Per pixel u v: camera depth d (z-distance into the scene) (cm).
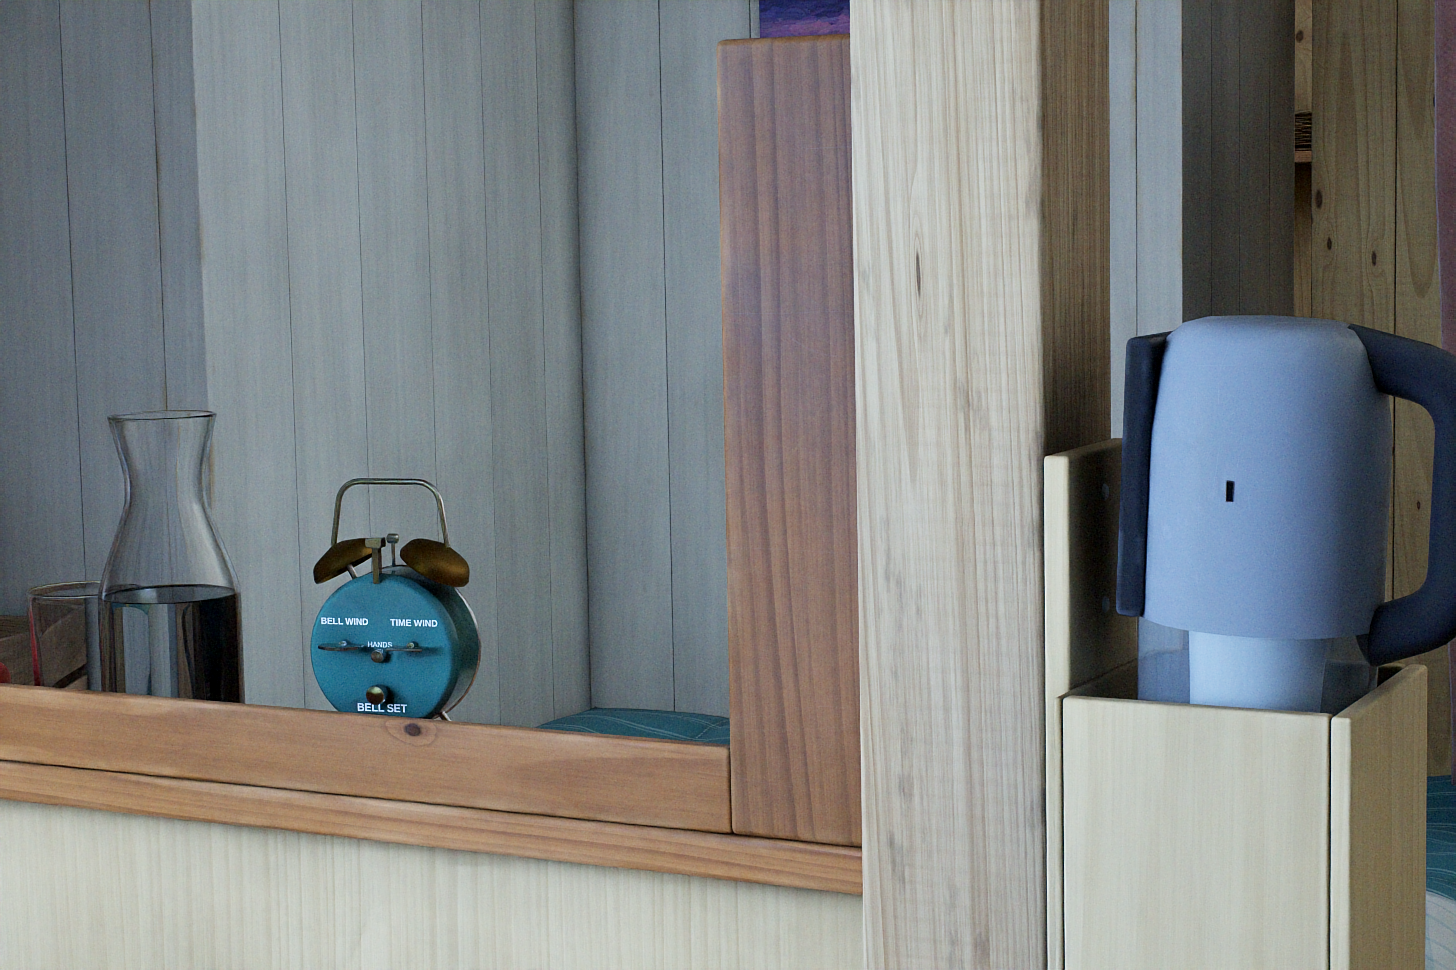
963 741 118.3
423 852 148.8
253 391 313.0
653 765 138.0
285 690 320.3
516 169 362.7
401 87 337.9
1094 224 119.9
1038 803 116.9
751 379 133.1
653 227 372.2
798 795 134.3
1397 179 374.2
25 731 157.5
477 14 352.9
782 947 139.0
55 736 156.5
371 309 333.6
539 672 372.1
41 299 315.3
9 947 163.8
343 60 326.7
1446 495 110.2
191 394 306.6
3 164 315.8
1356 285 378.3
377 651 154.9
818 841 134.1
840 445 131.2
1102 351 121.3
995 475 116.3
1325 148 378.4
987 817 118.1
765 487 133.3
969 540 117.1
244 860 154.7
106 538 314.5
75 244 312.1
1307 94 516.1
